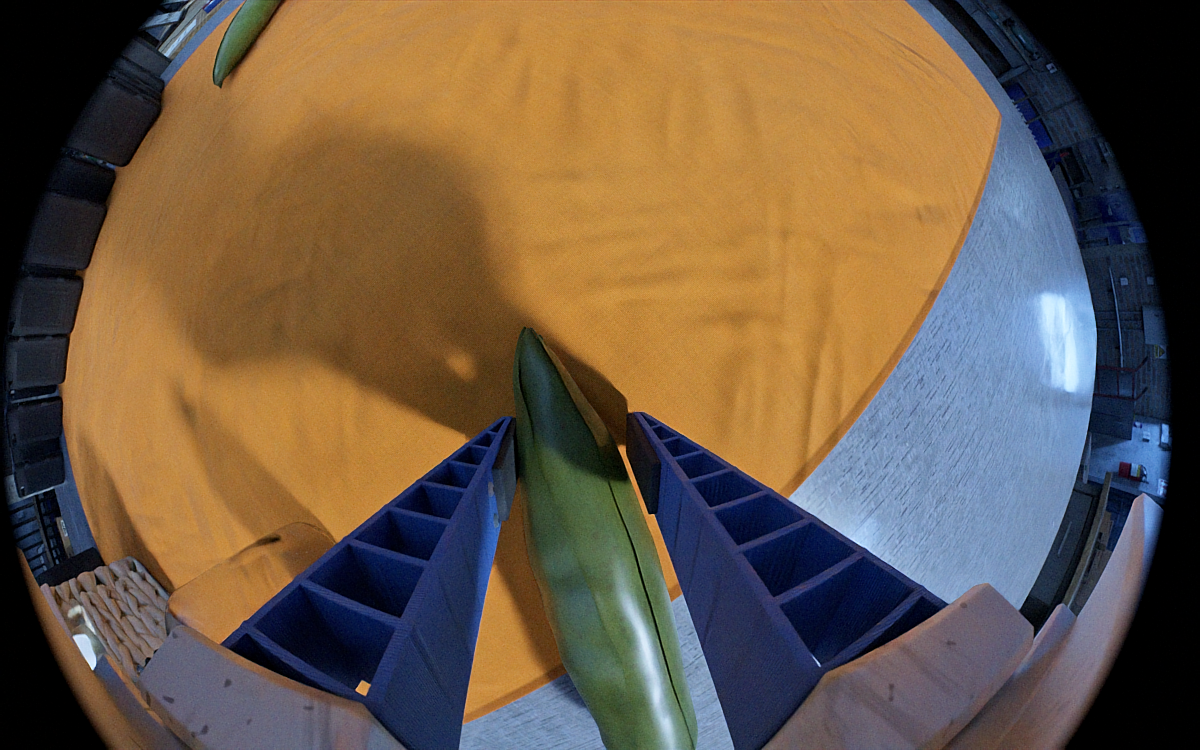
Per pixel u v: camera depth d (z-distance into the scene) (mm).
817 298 104
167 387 97
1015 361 113
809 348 106
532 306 102
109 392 92
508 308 102
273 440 103
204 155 84
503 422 93
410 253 99
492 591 110
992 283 107
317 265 97
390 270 99
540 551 81
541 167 98
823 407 108
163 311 93
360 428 104
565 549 78
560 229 100
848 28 88
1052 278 109
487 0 86
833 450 111
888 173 100
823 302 105
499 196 98
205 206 89
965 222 103
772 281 103
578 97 95
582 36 91
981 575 128
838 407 109
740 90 95
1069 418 126
